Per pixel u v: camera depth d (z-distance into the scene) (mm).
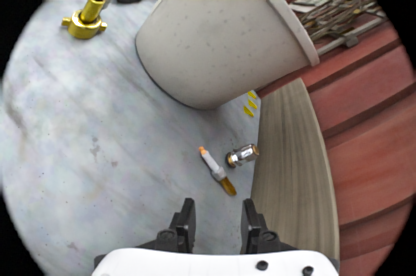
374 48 284
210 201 208
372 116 230
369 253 108
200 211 191
